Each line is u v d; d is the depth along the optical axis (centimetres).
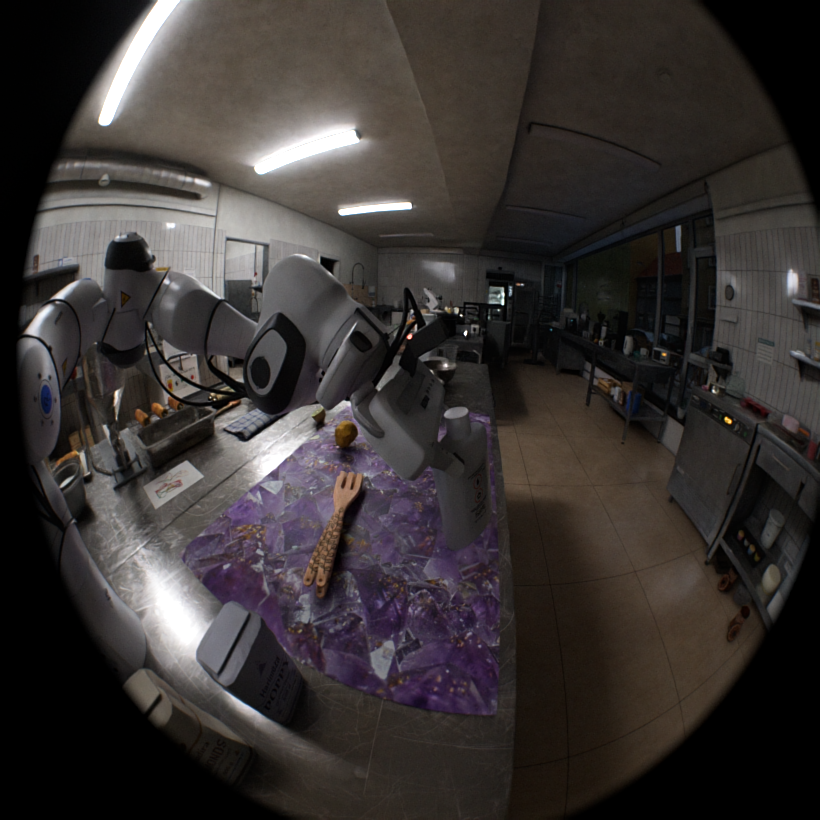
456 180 286.1
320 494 52.3
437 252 827.7
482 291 829.2
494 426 91.1
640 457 208.5
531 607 94.3
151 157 107.1
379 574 35.6
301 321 27.2
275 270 27.4
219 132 140.1
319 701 14.5
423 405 29.2
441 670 21.0
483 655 22.7
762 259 59.5
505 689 17.6
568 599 93.5
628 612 72.2
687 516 113.7
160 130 85.1
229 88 95.0
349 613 28.0
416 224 569.3
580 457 224.6
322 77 122.4
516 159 243.9
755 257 68.4
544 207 372.0
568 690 48.1
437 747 10.9
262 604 24.8
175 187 156.8
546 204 357.5
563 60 91.2
